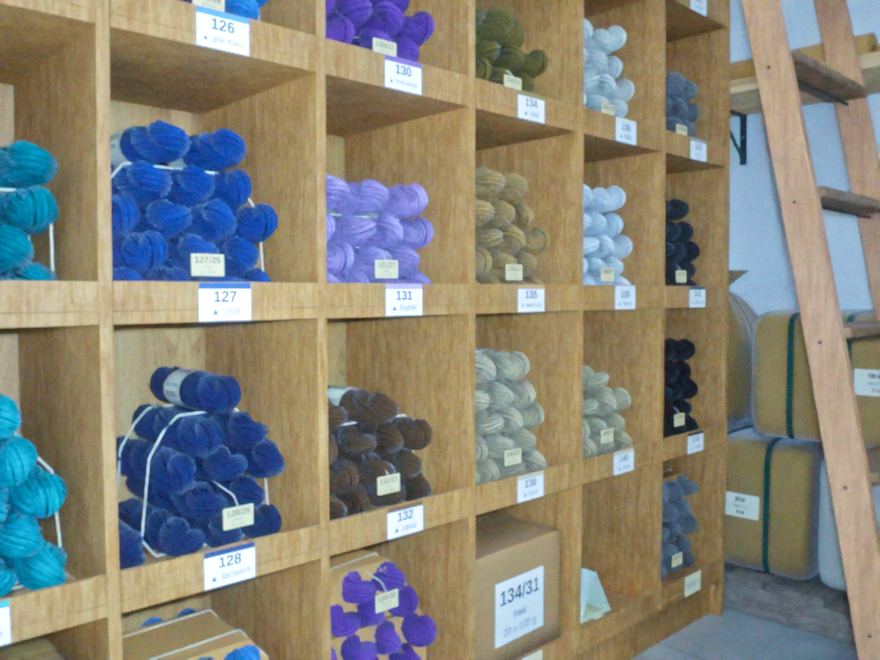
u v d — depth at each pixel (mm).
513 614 1454
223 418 1137
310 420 1125
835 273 2302
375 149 1480
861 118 1655
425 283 1241
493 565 1409
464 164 1308
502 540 1485
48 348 1040
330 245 1232
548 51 1552
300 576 1158
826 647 1782
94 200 895
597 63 1648
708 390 1976
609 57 1696
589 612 1716
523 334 1624
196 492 1063
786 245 2407
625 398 1742
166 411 1132
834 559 1850
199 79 1119
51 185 1011
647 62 1731
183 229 1053
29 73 1073
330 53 1102
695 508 2012
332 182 1159
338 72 1112
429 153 1370
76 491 975
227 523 1059
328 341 1541
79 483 965
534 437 1526
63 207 977
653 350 1745
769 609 1935
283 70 1078
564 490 1558
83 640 979
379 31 1228
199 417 1101
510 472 1488
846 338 1435
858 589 1314
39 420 1081
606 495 1849
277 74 1098
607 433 1671
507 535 1515
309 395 1124
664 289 1735
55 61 988
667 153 1732
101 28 884
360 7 1203
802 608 1874
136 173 993
